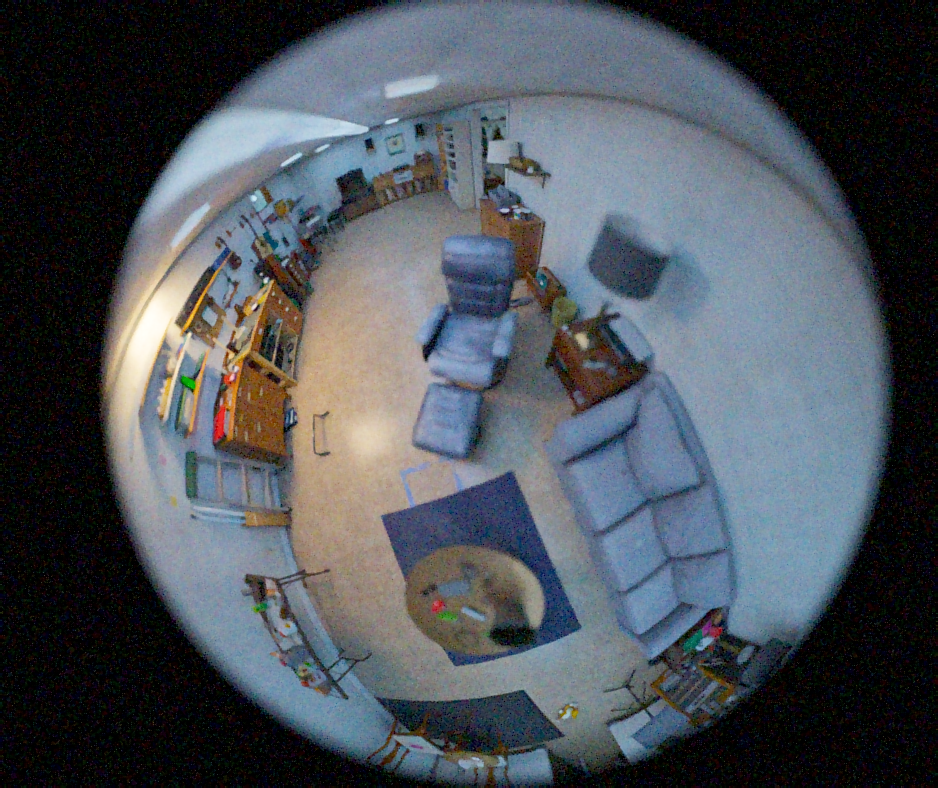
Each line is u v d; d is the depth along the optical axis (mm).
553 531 1553
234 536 726
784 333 417
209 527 499
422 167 3529
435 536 1535
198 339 815
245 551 757
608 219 831
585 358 1516
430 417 1536
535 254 2338
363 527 1530
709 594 611
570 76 297
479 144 2320
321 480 1673
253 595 514
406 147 3099
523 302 2410
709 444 1053
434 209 3642
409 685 759
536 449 1829
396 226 3413
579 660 951
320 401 2003
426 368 2139
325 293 2714
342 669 658
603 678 768
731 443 865
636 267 755
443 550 1145
